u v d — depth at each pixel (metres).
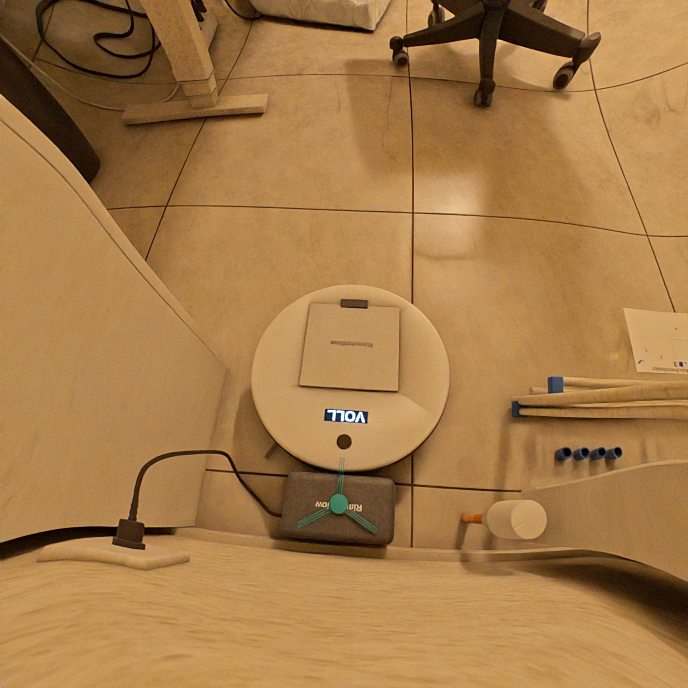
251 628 0.165
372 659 0.138
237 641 0.145
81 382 0.332
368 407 0.585
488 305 0.751
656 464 0.239
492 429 0.649
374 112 1.011
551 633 0.180
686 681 0.188
